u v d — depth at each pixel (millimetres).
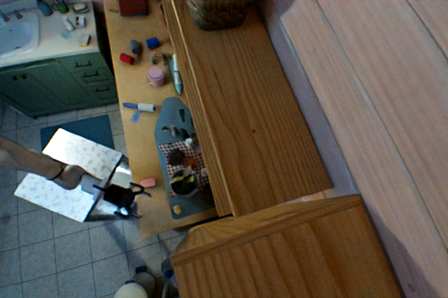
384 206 380
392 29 296
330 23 401
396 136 329
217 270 351
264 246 372
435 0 235
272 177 487
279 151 510
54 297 1743
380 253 393
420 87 280
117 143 2221
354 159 423
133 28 1594
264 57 596
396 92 313
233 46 594
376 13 312
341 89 413
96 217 1309
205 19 558
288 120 541
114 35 1552
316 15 430
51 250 1848
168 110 1325
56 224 1917
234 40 602
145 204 1213
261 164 493
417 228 328
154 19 1646
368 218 425
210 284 343
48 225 1906
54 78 1749
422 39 263
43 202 1174
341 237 394
